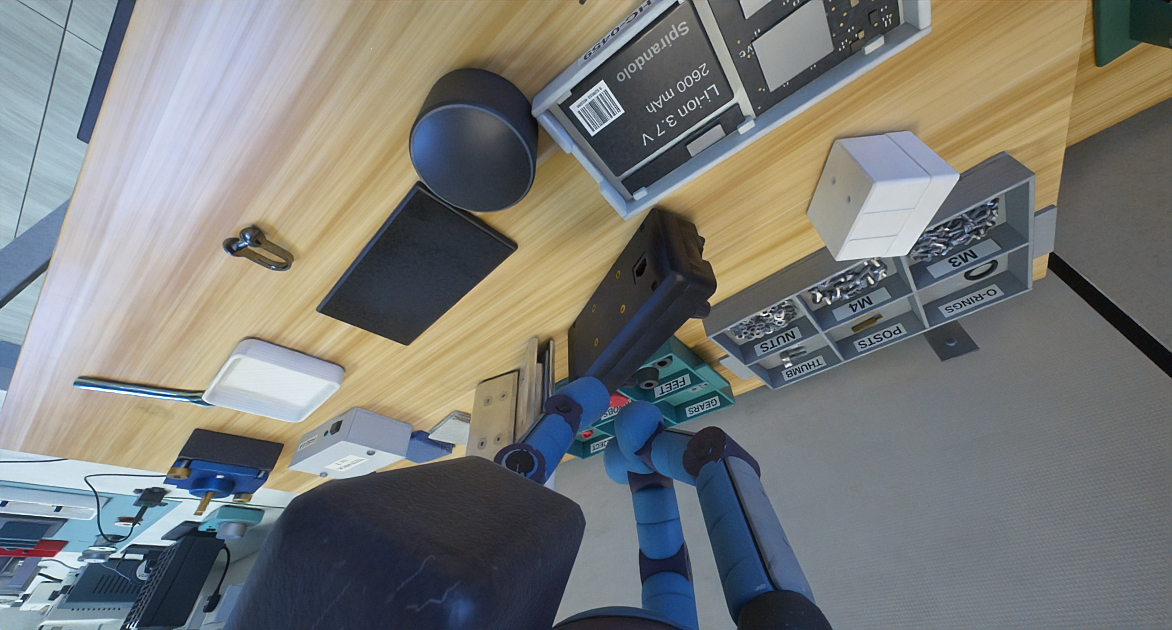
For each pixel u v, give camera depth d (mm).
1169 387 284
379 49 170
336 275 265
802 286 279
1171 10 253
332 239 243
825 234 236
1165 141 348
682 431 144
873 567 337
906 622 310
